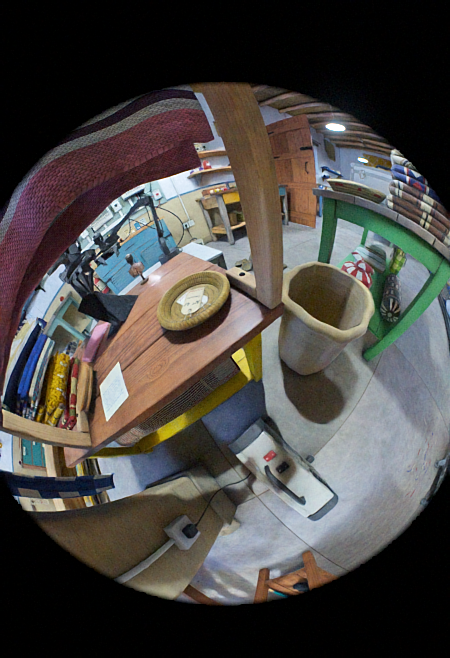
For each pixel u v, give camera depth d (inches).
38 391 4.79
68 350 44.52
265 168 2.19
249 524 10.98
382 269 19.64
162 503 7.62
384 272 20.70
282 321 19.63
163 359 9.58
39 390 4.97
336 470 12.64
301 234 56.56
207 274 11.70
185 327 9.08
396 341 18.10
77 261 7.50
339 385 20.85
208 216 58.59
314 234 54.67
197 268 15.27
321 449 16.23
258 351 15.82
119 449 16.09
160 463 21.78
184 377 8.39
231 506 13.43
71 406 9.02
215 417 25.27
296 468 8.59
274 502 13.08
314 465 15.03
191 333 10.04
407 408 10.07
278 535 7.66
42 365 6.47
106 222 33.28
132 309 15.29
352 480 9.73
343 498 8.19
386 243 39.14
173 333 10.60
